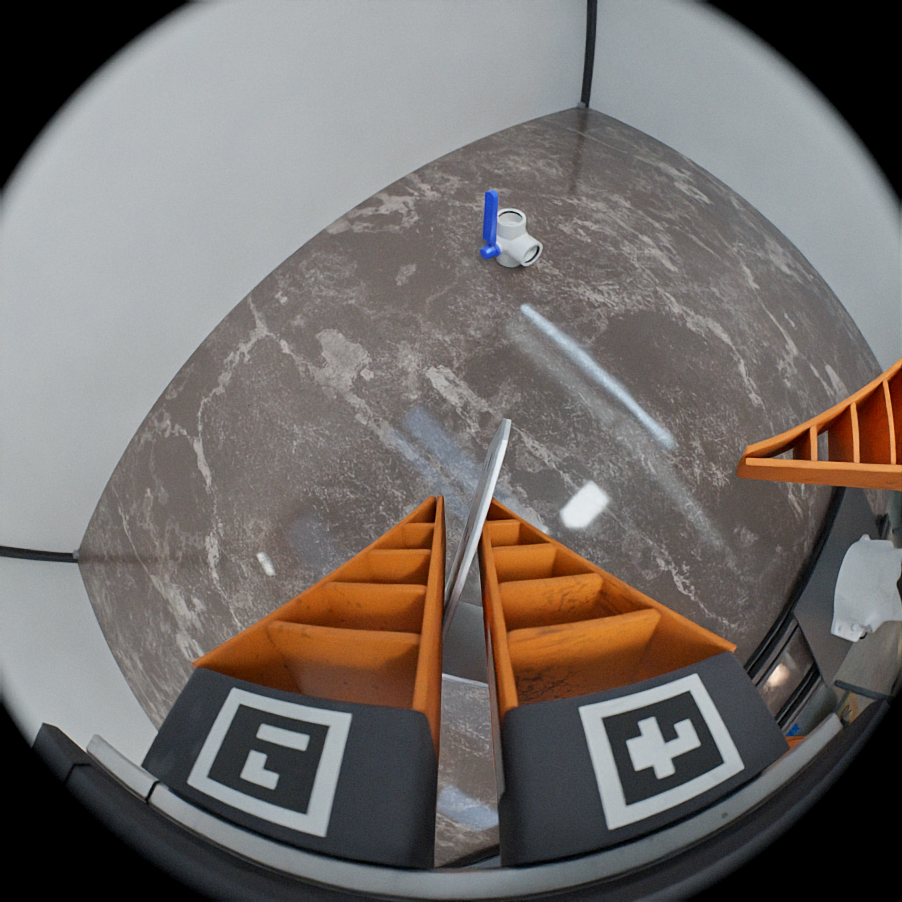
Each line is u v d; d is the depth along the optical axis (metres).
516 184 0.517
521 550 0.072
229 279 0.478
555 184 0.509
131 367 0.421
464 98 0.445
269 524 0.431
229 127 0.256
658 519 0.372
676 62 0.263
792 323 0.394
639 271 0.448
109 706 0.296
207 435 0.477
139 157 0.186
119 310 0.334
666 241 0.457
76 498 0.430
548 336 0.440
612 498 0.386
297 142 0.356
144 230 0.283
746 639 0.308
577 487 0.395
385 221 0.526
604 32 0.298
